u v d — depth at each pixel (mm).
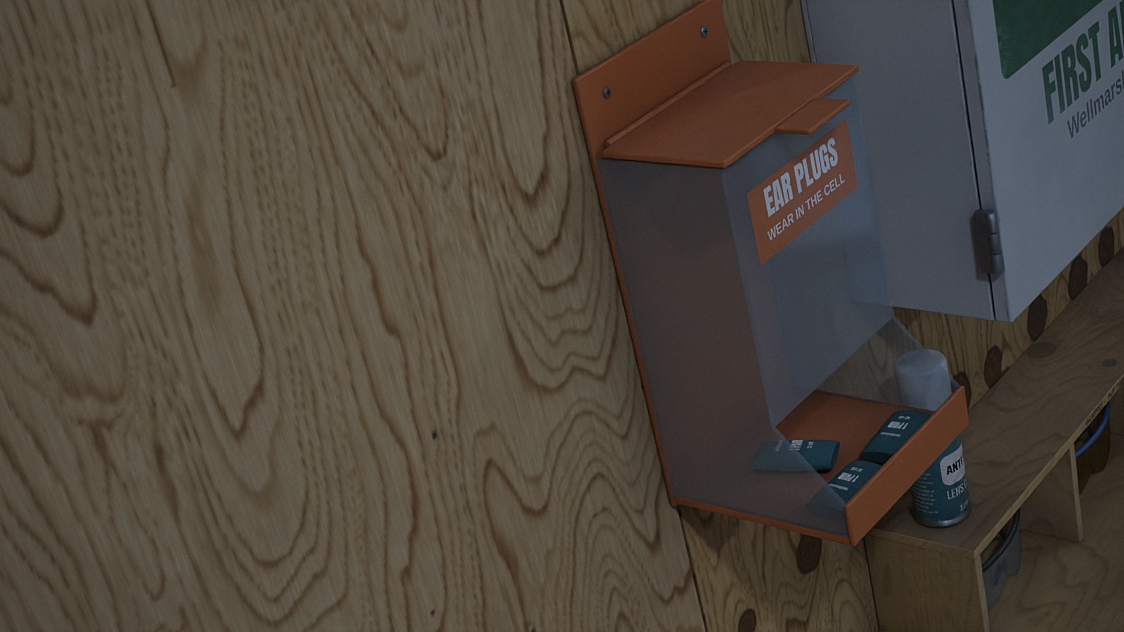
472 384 1056
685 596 1253
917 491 1394
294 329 944
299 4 918
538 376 1101
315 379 960
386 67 971
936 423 1184
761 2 1234
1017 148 1255
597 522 1165
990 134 1221
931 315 1478
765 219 1084
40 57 805
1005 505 1406
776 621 1351
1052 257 1321
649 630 1225
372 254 981
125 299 858
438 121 1007
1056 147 1304
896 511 1435
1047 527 1532
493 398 1072
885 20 1229
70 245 830
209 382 904
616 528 1182
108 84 835
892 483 1148
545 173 1083
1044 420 1506
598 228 1128
